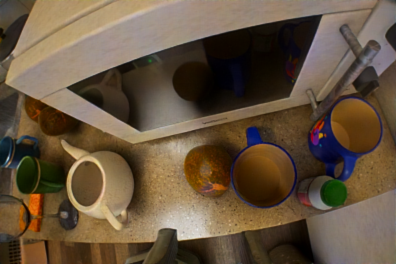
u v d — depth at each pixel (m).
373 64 0.215
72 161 0.412
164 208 0.337
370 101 0.309
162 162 0.364
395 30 0.139
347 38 0.142
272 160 0.312
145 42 0.140
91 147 0.410
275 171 0.309
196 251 1.106
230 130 0.354
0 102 0.590
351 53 0.187
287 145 0.324
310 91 0.261
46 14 0.149
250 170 0.318
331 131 0.222
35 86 0.153
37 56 0.131
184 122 0.312
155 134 0.341
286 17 0.134
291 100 0.295
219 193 0.285
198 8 0.119
